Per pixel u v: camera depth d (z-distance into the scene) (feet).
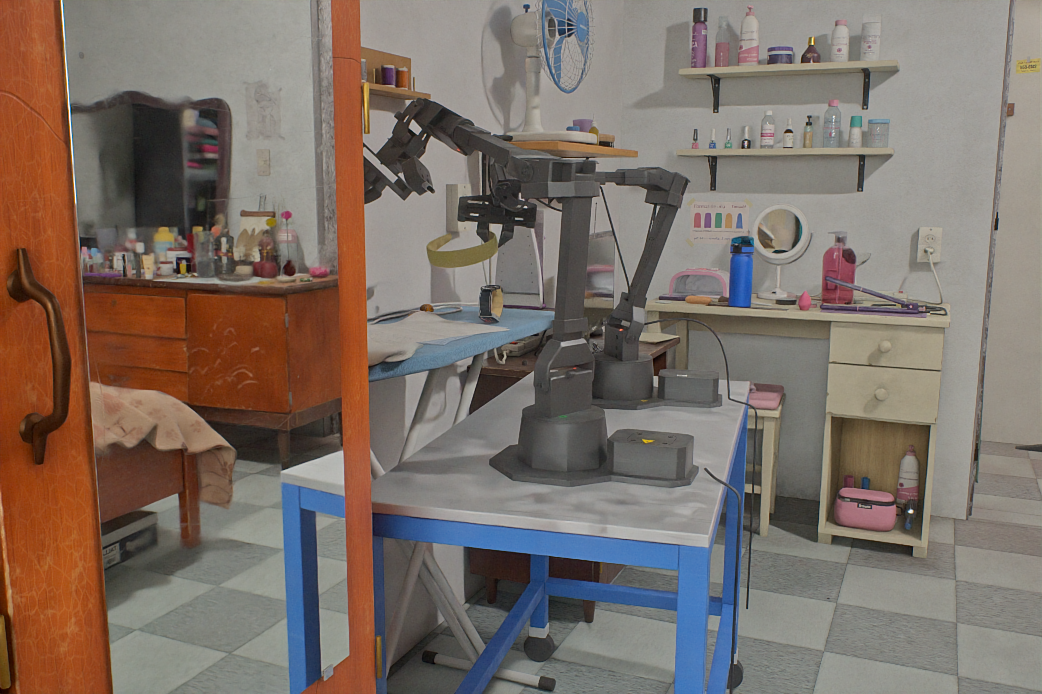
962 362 10.420
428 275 7.455
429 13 7.175
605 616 8.228
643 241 11.650
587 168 4.449
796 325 10.867
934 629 7.998
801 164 10.775
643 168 6.030
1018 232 13.398
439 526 4.075
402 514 4.108
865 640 7.802
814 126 10.656
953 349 10.436
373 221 6.679
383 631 4.336
